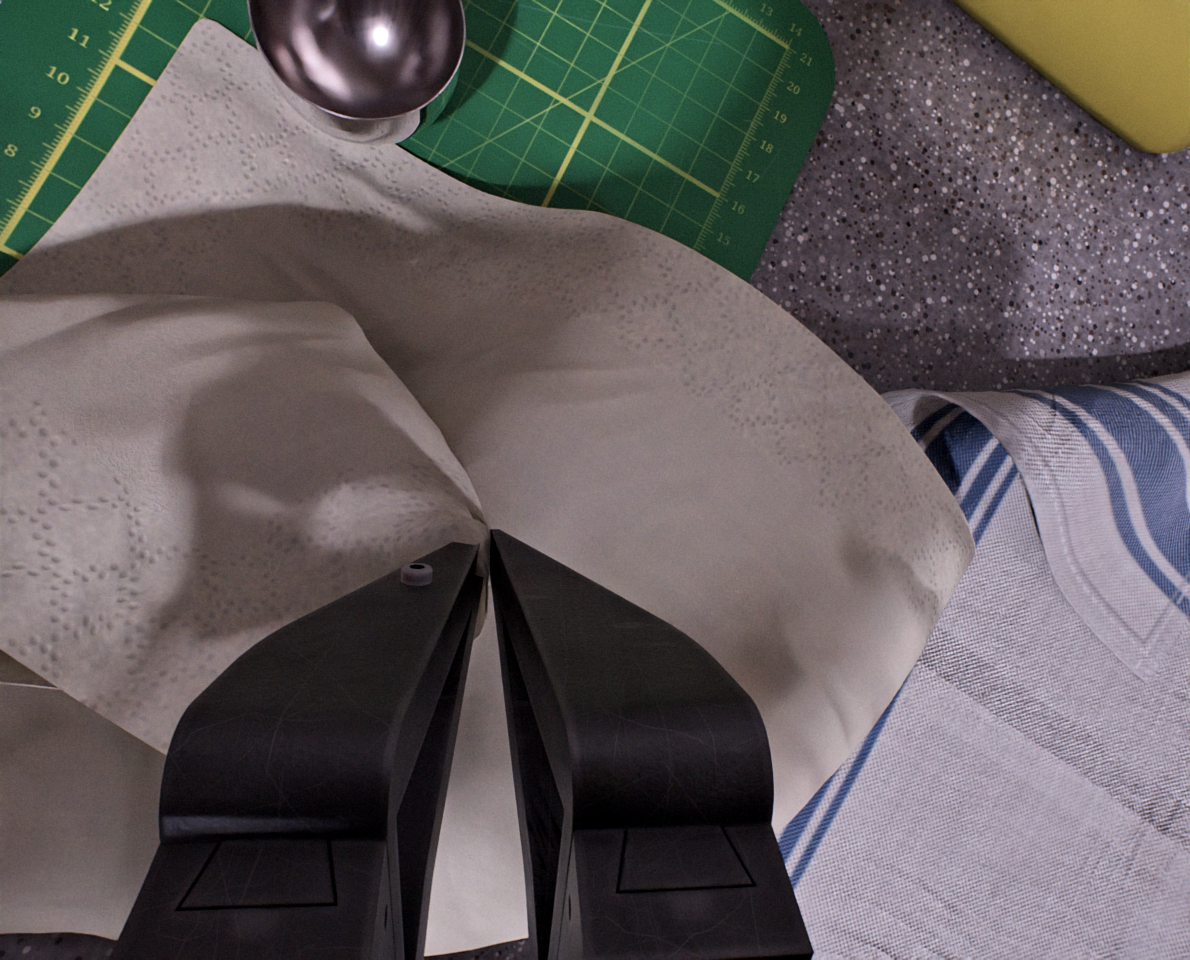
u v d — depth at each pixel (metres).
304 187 0.186
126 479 0.123
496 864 0.147
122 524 0.123
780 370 0.174
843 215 0.222
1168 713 0.238
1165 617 0.237
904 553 0.184
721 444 0.170
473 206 0.188
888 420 0.183
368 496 0.135
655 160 0.207
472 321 0.167
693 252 0.170
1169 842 0.235
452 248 0.184
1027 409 0.206
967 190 0.232
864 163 0.225
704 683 0.080
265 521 0.130
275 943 0.060
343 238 0.186
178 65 0.181
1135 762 0.234
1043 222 0.238
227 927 0.061
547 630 0.094
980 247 0.232
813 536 0.181
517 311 0.163
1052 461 0.203
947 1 0.234
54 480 0.121
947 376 0.227
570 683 0.079
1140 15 0.214
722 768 0.072
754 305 0.172
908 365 0.224
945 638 0.221
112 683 0.125
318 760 0.068
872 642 0.181
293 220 0.185
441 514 0.136
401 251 0.186
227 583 0.130
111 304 0.132
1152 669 0.235
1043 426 0.205
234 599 0.130
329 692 0.075
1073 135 0.242
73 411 0.122
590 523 0.158
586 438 0.151
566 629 0.094
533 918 0.100
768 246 0.216
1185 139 0.236
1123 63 0.224
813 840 0.209
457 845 0.147
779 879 0.069
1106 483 0.214
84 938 0.145
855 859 0.211
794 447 0.178
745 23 0.216
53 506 0.121
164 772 0.066
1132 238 0.246
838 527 0.181
